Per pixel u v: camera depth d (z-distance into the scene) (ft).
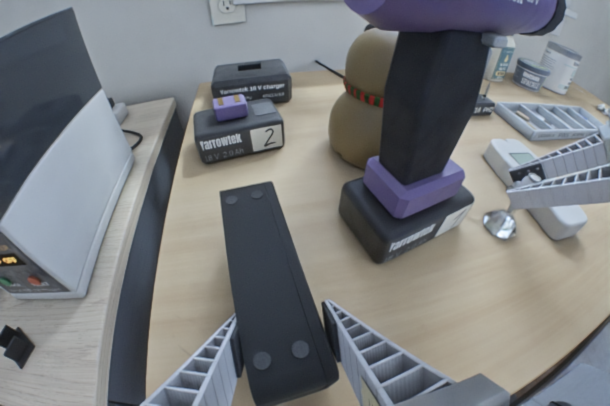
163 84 1.751
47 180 0.619
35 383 0.488
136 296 0.948
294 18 1.642
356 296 0.639
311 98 1.440
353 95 0.844
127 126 1.520
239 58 1.761
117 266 0.834
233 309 0.613
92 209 0.839
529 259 0.691
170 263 0.699
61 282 0.622
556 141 1.207
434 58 0.367
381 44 0.705
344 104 0.905
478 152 1.091
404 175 0.558
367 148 0.877
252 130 0.971
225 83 1.241
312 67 1.929
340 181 0.945
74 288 0.666
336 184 0.934
